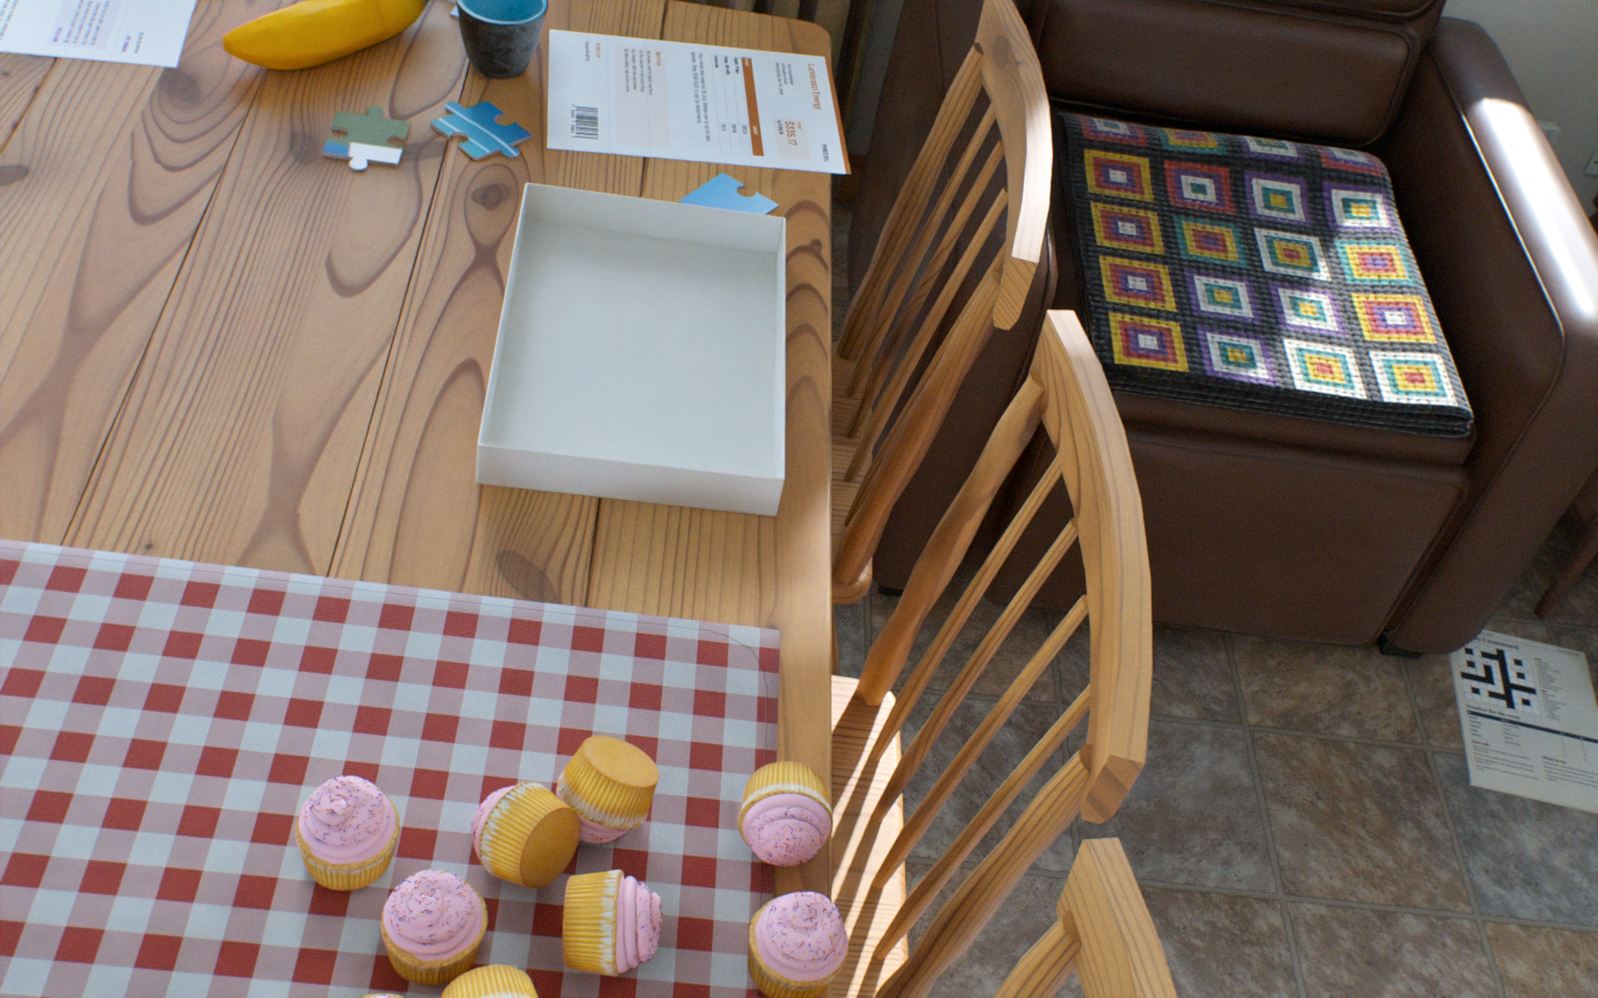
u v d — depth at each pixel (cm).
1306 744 227.1
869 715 160.3
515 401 138.1
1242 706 229.8
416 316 143.5
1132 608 112.2
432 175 157.3
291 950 102.2
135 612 117.3
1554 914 214.6
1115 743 105.1
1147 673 108.8
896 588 226.7
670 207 154.0
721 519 133.2
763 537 132.6
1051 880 205.1
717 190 162.6
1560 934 212.6
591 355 143.6
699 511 133.4
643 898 102.6
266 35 160.4
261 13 170.9
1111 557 116.3
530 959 104.4
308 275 144.7
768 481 131.6
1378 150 252.4
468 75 169.5
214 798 108.4
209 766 109.9
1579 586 258.4
